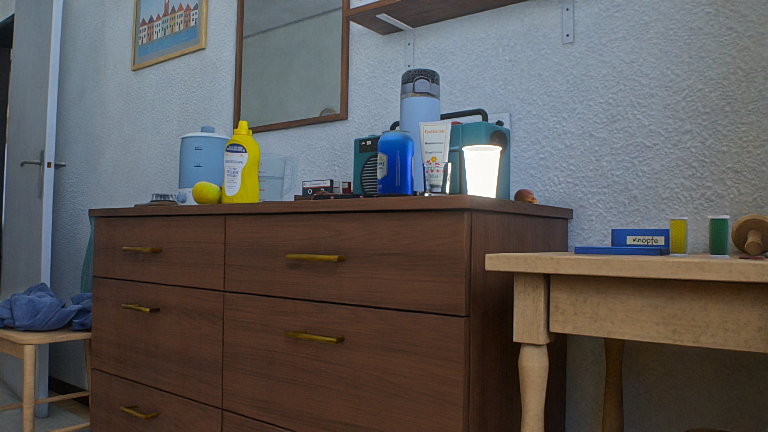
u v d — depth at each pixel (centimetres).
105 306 161.1
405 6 143.2
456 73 149.6
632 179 122.5
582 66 129.9
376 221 104.5
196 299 135.7
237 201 131.7
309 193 148.7
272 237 120.7
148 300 148.0
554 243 122.8
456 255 94.4
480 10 144.8
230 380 127.2
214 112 209.9
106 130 257.2
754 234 93.3
